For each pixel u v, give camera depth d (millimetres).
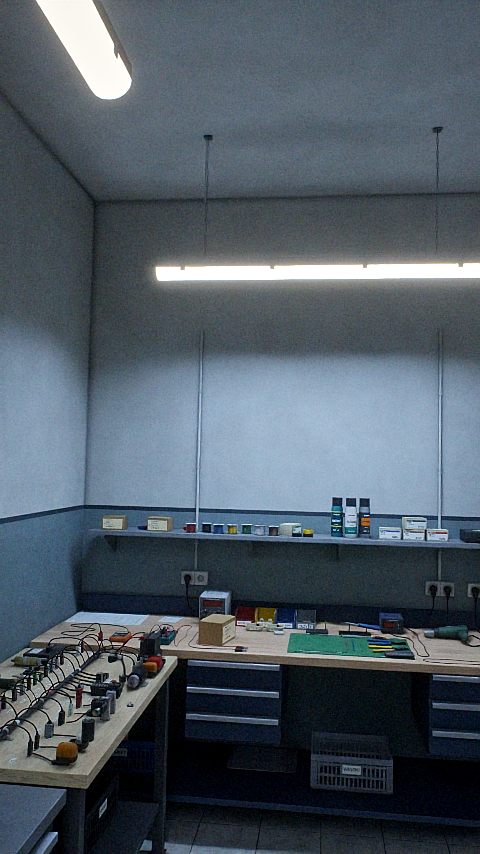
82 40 1473
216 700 3299
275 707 3264
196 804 3635
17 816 1831
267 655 3253
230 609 3952
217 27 2547
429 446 3968
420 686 3463
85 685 2813
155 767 3165
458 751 3153
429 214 4048
